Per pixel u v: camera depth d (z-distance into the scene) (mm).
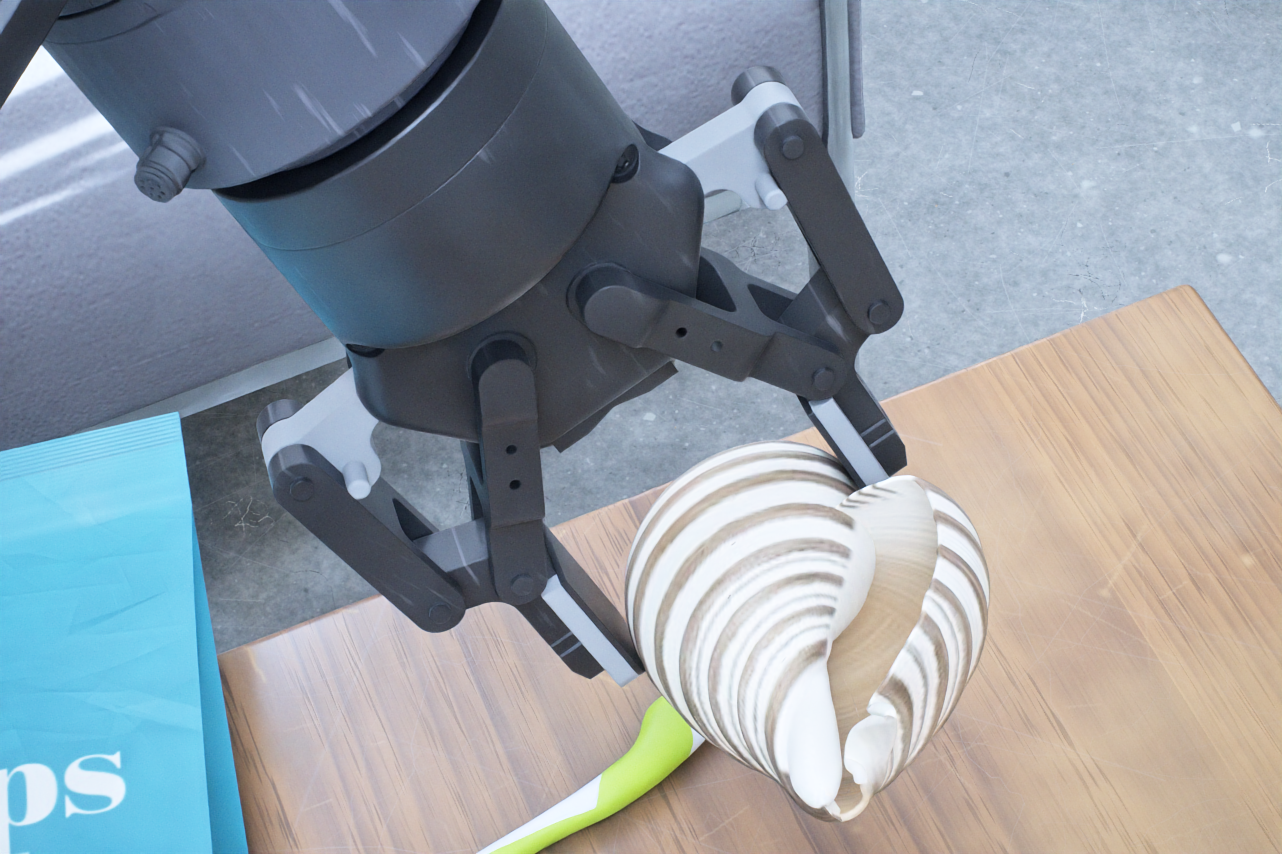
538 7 534
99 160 1277
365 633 762
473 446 604
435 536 615
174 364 1343
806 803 581
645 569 617
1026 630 745
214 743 708
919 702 587
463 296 531
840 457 611
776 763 590
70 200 1275
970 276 1781
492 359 564
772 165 564
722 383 1740
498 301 534
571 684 746
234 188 528
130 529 723
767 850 708
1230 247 1779
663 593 611
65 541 723
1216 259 1774
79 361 1314
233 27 480
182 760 647
